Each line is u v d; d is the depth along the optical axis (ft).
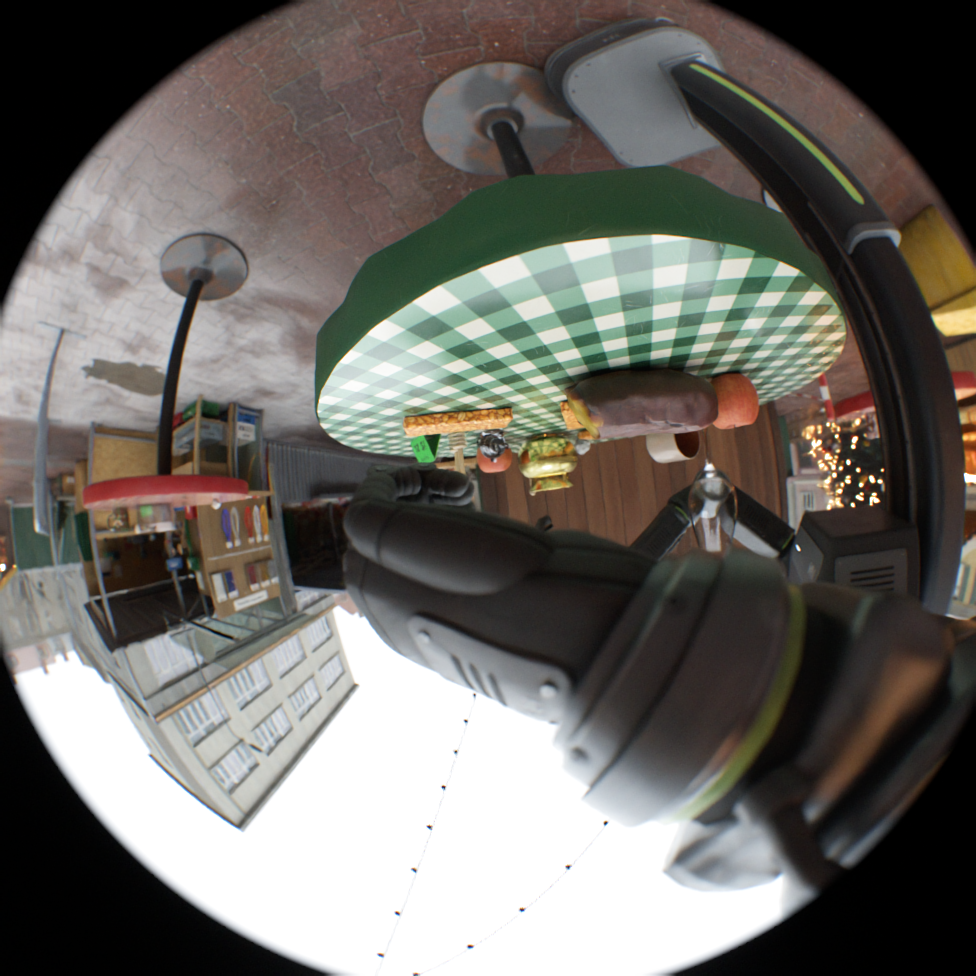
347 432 1.044
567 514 5.908
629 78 0.577
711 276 0.320
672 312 0.446
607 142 1.332
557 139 1.708
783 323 0.413
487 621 0.179
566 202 0.278
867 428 1.624
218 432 6.300
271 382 6.419
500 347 0.574
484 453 1.445
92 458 3.253
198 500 2.370
